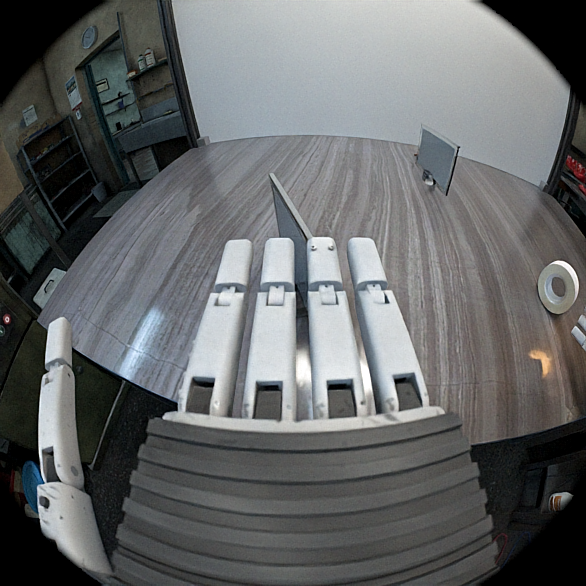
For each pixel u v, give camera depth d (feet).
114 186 8.368
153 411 2.832
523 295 0.866
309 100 2.072
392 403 0.193
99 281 1.208
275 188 0.738
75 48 2.370
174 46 1.445
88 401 2.206
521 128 1.364
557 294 0.823
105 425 2.458
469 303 0.889
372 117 2.072
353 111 2.073
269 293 0.315
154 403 2.910
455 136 1.895
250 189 1.620
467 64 1.128
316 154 1.972
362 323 0.291
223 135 2.585
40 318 1.075
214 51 1.621
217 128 2.507
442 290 0.948
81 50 2.584
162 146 6.455
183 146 6.381
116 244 1.434
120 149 12.782
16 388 1.122
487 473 1.766
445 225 1.228
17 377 1.166
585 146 1.384
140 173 9.455
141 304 1.052
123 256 1.325
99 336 0.950
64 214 7.112
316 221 1.304
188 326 0.953
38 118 3.933
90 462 1.990
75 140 6.248
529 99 1.006
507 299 0.869
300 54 1.619
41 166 5.405
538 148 1.402
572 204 1.825
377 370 0.228
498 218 1.276
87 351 0.897
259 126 2.434
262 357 0.237
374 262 0.337
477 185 1.589
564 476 0.796
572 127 0.781
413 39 1.154
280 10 1.163
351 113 2.098
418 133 2.049
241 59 1.719
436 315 0.876
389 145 2.132
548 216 1.334
